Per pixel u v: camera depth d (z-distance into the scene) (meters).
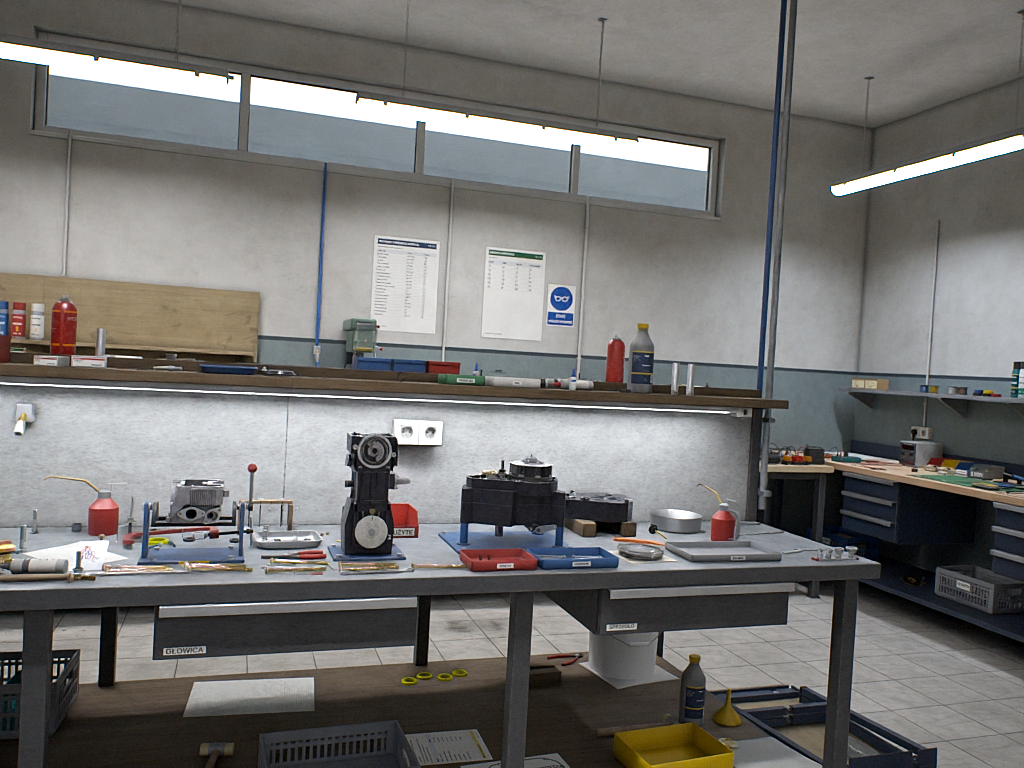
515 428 2.758
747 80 5.459
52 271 4.608
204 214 4.847
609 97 5.637
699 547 2.529
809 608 5.202
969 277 5.447
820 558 2.456
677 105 5.804
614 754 2.587
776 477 5.329
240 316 4.900
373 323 4.743
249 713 2.750
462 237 5.349
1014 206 5.152
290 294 5.021
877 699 3.759
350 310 5.139
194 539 2.190
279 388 2.374
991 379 5.252
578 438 2.832
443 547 2.353
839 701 2.504
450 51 5.241
